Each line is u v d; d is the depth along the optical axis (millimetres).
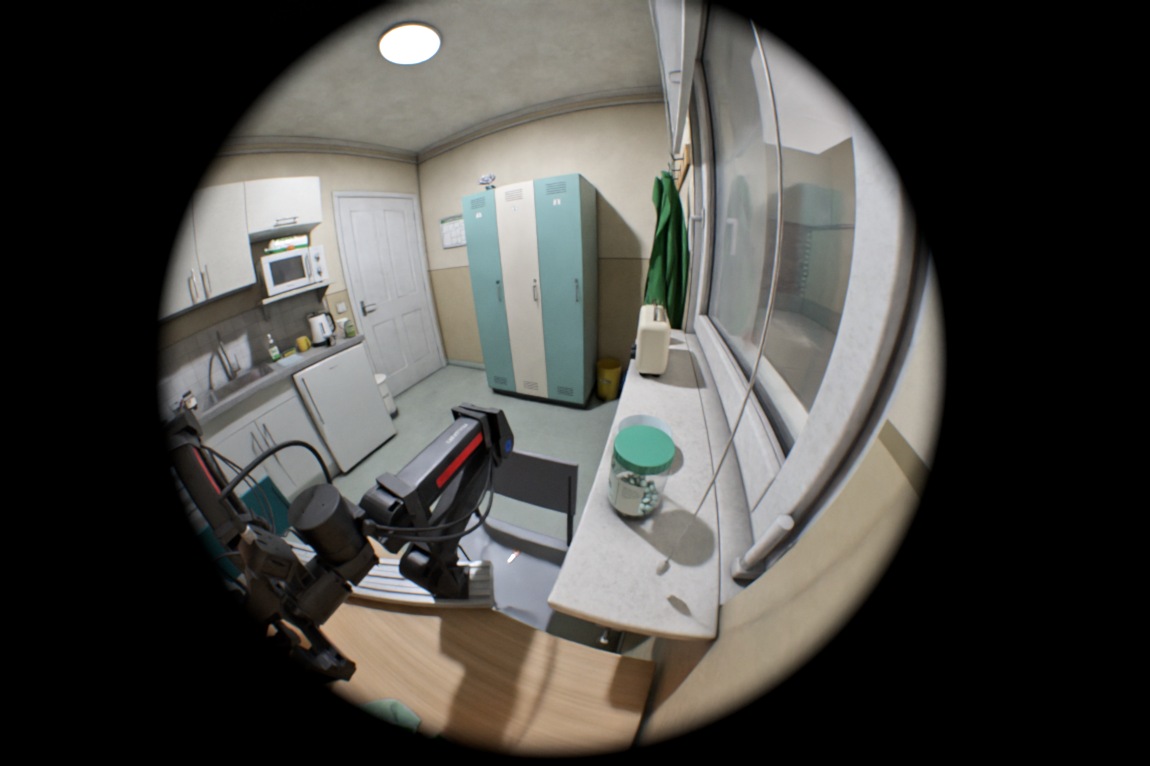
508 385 2316
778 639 75
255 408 897
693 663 156
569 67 1054
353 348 1492
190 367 685
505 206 1633
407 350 2605
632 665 233
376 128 1383
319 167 1288
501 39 748
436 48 695
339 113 984
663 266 1024
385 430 1789
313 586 129
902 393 55
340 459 1414
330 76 605
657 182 936
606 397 2247
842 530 75
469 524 786
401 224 2248
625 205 1735
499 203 1639
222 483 221
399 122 1416
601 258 1985
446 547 321
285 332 1383
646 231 1761
